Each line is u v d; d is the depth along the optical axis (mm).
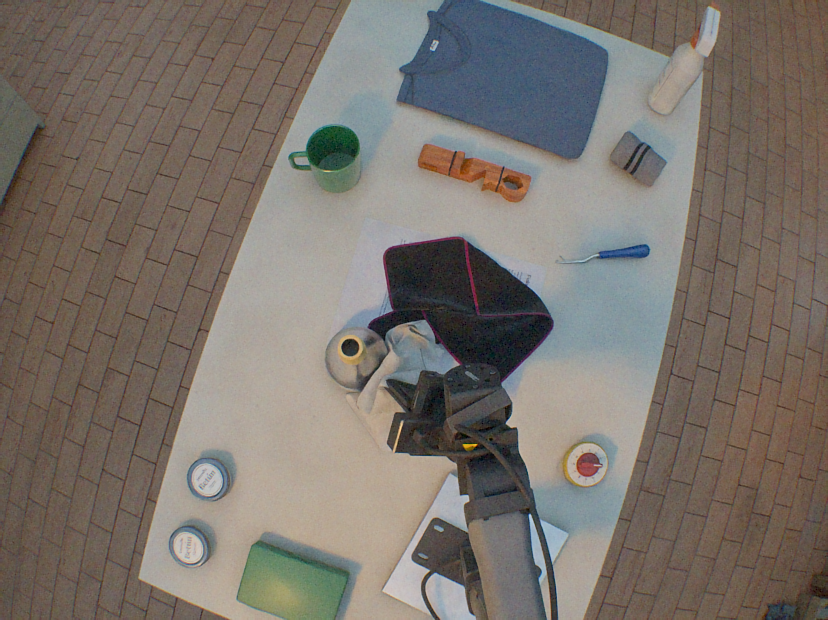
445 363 987
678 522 1670
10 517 1616
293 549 924
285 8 1984
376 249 1021
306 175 1044
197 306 1769
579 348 996
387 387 859
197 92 1911
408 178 1047
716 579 1632
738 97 1962
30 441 1671
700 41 847
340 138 1002
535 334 996
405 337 971
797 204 1885
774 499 1684
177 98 1906
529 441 965
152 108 1898
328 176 962
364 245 1022
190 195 1837
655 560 1647
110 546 1619
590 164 1060
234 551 920
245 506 935
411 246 1020
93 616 1567
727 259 1834
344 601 909
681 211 1048
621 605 1619
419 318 996
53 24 1986
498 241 1028
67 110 1900
